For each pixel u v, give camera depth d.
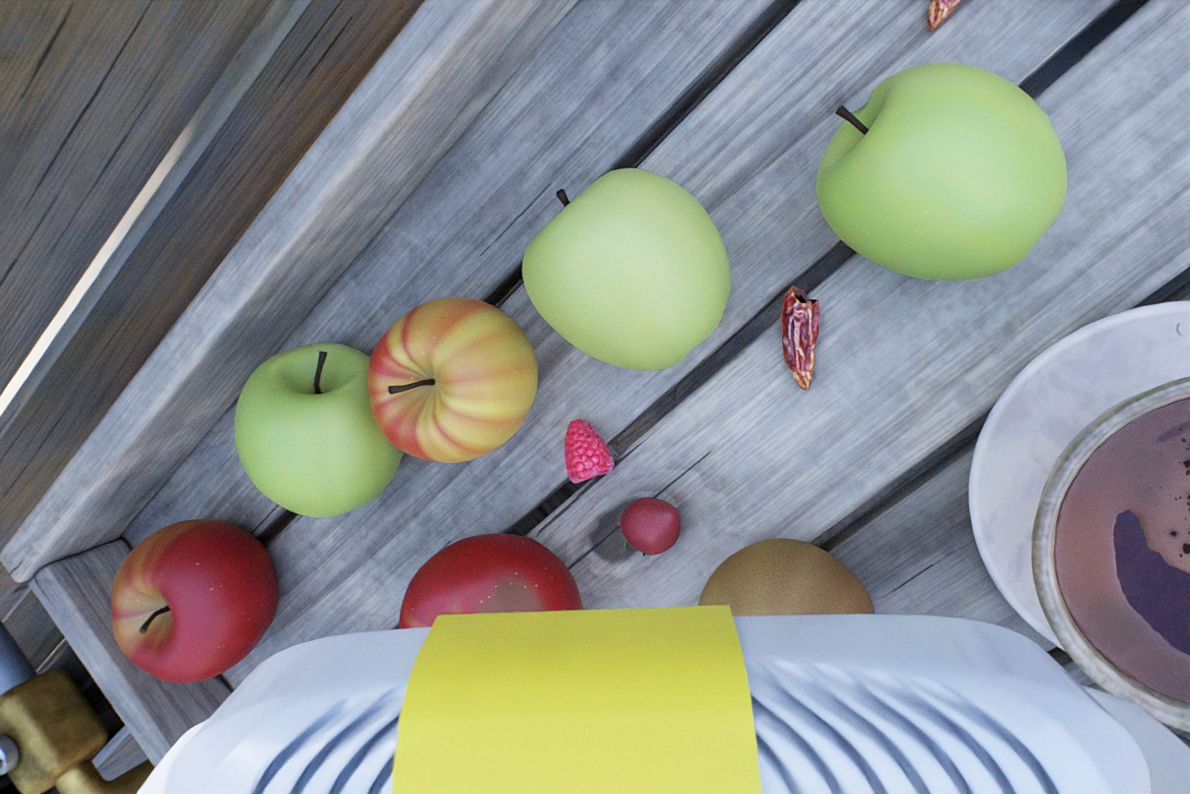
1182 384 0.214
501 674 0.079
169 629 0.386
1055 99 0.283
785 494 0.336
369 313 0.392
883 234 0.258
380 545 0.409
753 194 0.323
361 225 0.364
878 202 0.252
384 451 0.354
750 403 0.335
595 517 0.366
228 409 0.430
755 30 0.324
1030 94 0.828
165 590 0.379
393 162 0.339
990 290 0.299
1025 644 0.085
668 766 0.071
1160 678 0.231
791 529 0.337
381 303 0.389
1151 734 0.154
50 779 0.408
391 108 0.310
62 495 0.403
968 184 0.240
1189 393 0.215
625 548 0.364
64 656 0.878
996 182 0.240
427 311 0.321
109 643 0.424
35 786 0.410
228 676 0.459
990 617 0.315
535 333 0.364
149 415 0.377
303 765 0.074
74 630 0.422
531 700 0.076
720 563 0.349
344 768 0.078
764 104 0.317
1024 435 0.291
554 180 0.350
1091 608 0.235
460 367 0.310
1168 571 0.227
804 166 0.315
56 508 0.406
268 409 0.338
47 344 0.439
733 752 0.072
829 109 0.309
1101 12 0.277
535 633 0.086
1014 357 0.299
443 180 0.368
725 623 0.085
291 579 0.433
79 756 0.416
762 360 0.331
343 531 0.416
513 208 0.359
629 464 0.357
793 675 0.079
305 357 0.364
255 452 0.339
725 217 0.328
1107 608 0.233
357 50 0.404
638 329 0.286
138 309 0.456
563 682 0.077
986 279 0.299
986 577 0.314
